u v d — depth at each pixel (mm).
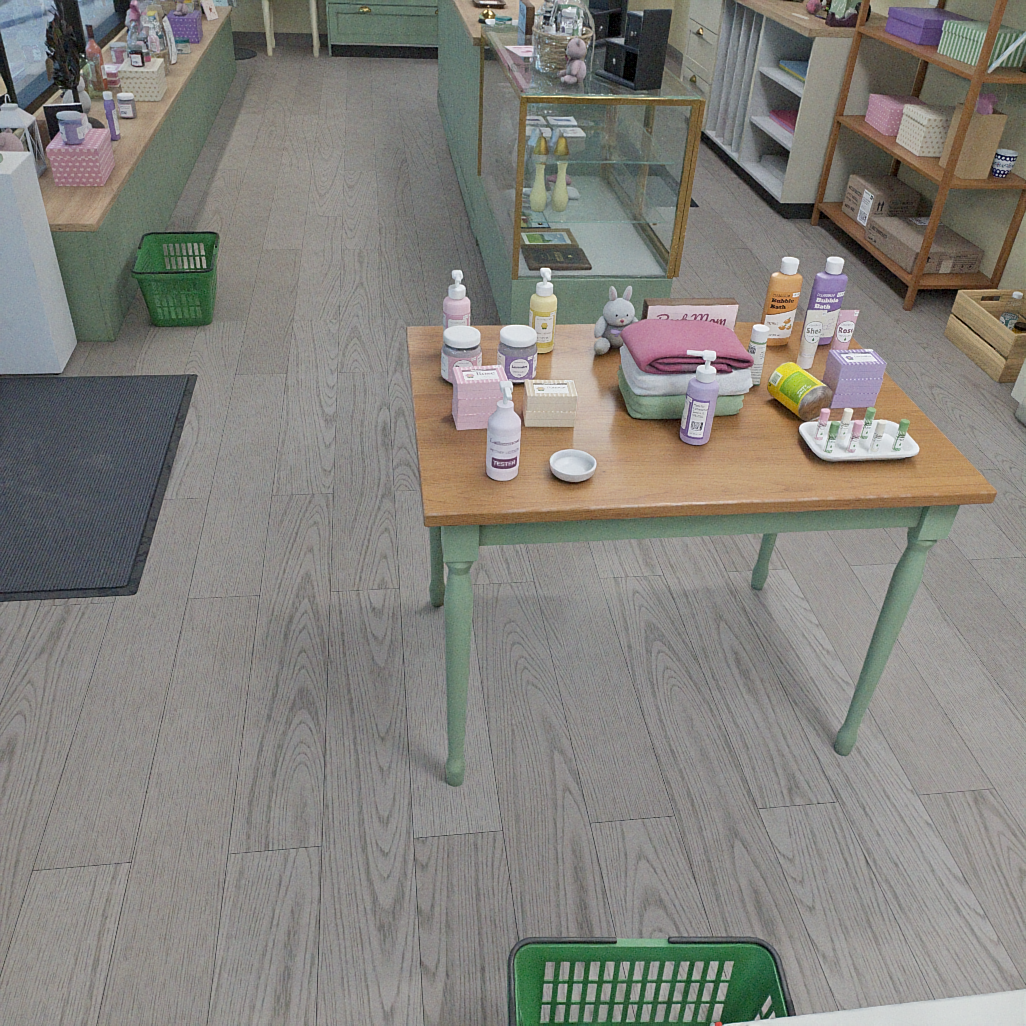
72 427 3071
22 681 2197
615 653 2365
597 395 1876
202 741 2082
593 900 1819
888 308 4194
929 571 2692
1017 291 3904
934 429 1831
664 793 2029
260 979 1666
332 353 3594
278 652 2312
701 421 1706
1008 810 2036
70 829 1890
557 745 2120
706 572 2640
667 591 2566
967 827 1996
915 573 1815
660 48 3025
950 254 4186
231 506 2782
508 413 1553
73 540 2607
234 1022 1606
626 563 2655
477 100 4256
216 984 1656
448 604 1713
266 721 2136
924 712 2254
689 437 1730
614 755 2105
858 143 4897
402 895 1809
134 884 1801
